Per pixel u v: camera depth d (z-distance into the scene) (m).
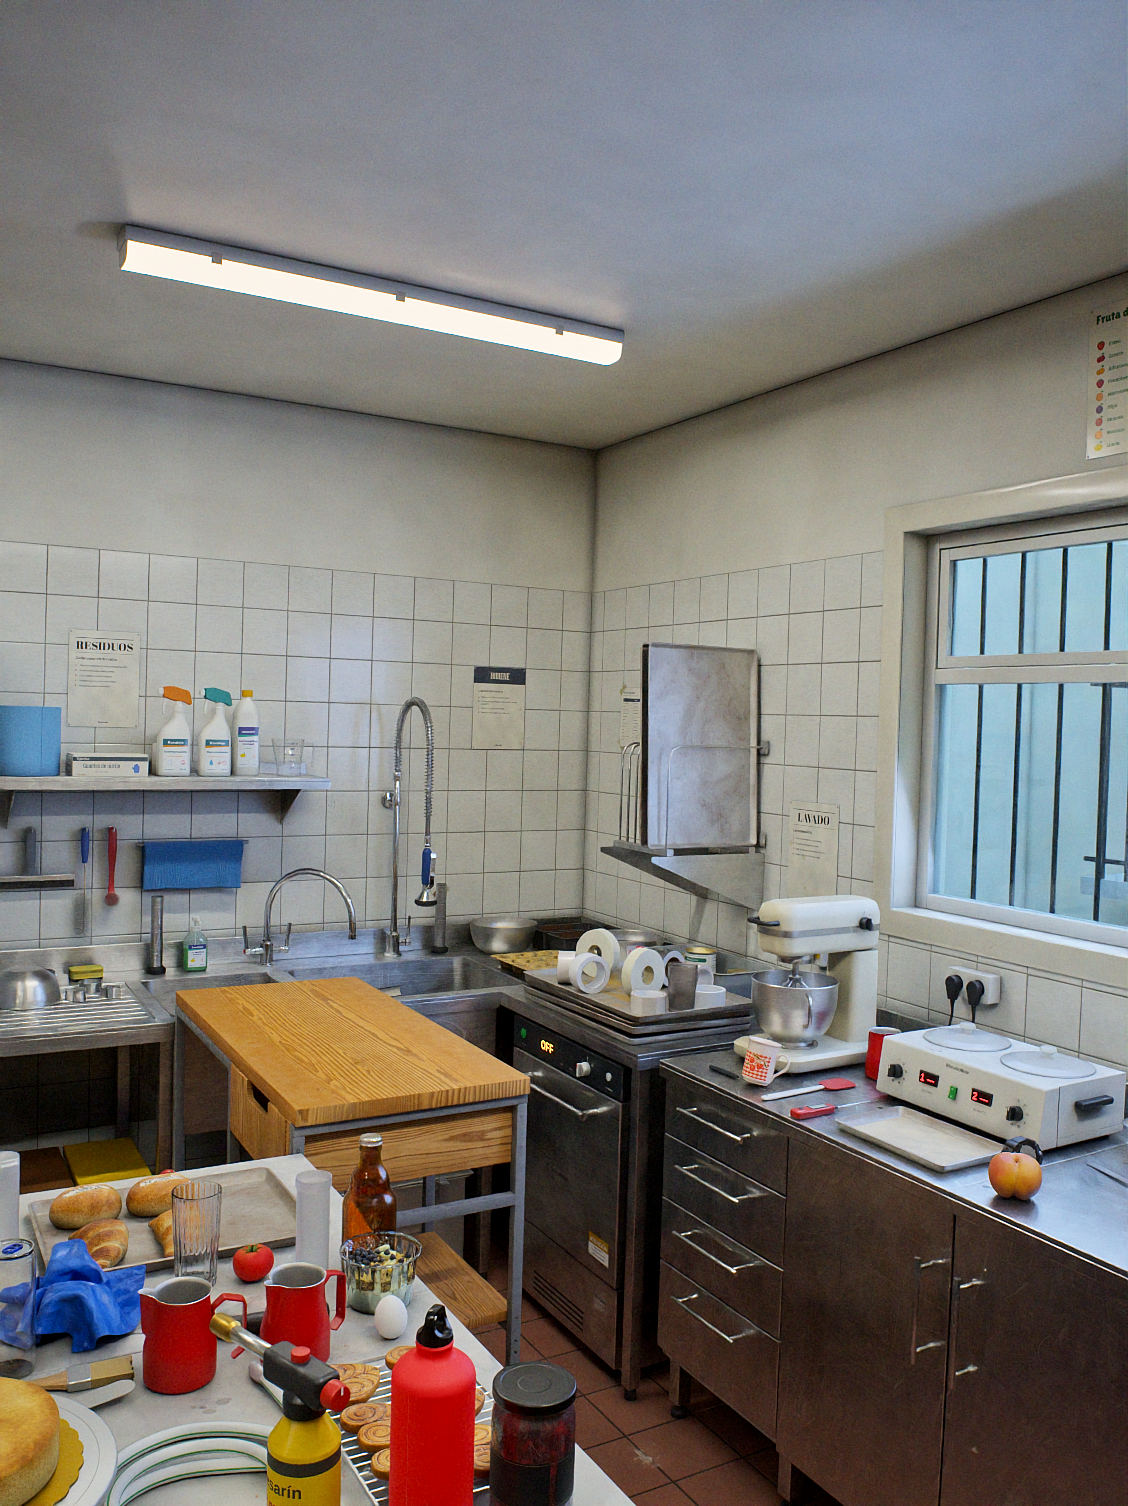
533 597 4.423
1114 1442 1.850
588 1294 3.182
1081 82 1.836
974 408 2.965
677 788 3.524
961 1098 2.476
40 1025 3.066
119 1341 1.532
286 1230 1.887
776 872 3.592
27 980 3.245
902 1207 2.256
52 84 1.933
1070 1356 1.926
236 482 3.869
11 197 2.377
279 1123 2.302
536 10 1.702
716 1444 2.826
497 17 1.722
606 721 4.442
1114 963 2.590
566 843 4.526
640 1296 3.004
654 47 1.789
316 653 4.018
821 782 3.427
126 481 3.698
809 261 2.613
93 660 3.662
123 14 1.730
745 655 3.658
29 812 3.586
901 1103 2.632
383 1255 1.676
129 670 3.717
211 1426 1.332
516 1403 1.158
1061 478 2.732
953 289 2.747
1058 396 2.749
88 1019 3.149
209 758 3.654
